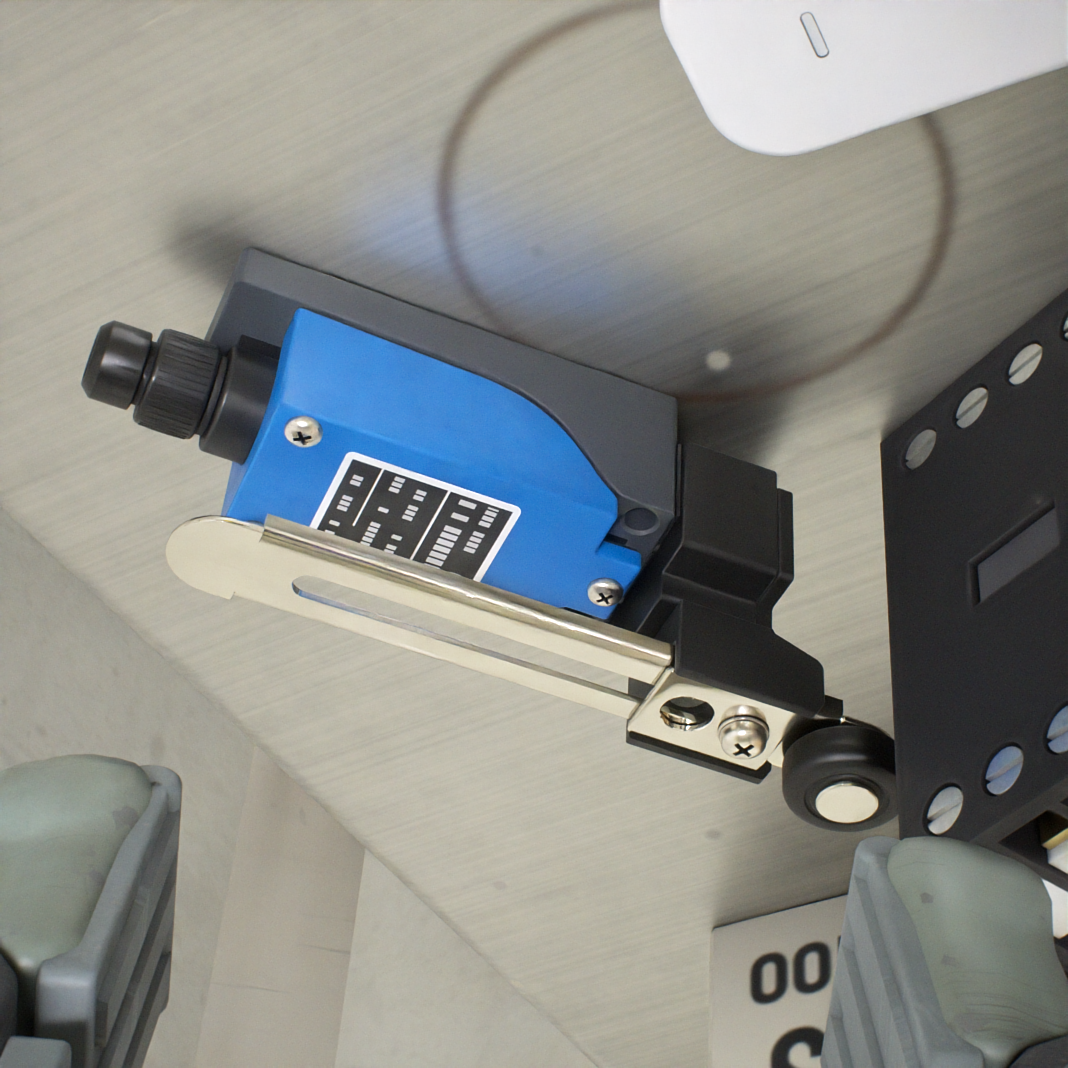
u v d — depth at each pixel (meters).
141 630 0.377
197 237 0.318
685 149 0.303
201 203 0.314
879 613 0.363
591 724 0.386
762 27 0.276
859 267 0.315
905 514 0.323
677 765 0.392
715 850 0.408
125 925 0.155
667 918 0.423
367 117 0.303
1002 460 0.309
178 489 0.353
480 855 0.413
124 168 0.311
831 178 0.305
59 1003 0.146
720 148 0.303
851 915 0.171
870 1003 0.165
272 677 0.383
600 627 0.309
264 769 0.815
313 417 0.304
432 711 0.386
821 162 0.303
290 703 0.387
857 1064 0.164
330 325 0.315
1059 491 0.295
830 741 0.313
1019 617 0.290
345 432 0.305
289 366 0.307
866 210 0.308
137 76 0.300
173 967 0.742
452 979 0.741
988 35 0.275
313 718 0.389
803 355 0.327
